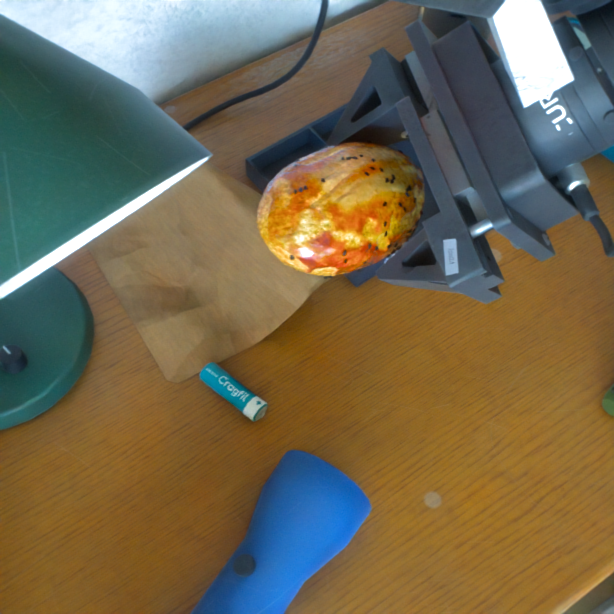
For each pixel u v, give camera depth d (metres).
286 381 0.565
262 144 0.678
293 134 0.658
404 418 0.552
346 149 0.393
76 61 0.257
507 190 0.344
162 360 0.568
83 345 0.561
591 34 0.338
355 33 0.751
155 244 0.611
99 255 0.612
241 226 0.553
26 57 0.244
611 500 0.525
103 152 0.233
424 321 0.592
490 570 0.500
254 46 0.738
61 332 0.561
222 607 0.444
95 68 0.263
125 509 0.516
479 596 0.492
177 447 0.538
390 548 0.506
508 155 0.345
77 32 0.619
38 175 0.222
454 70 0.363
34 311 0.566
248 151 0.674
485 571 0.500
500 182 0.345
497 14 0.290
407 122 0.367
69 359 0.552
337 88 0.714
